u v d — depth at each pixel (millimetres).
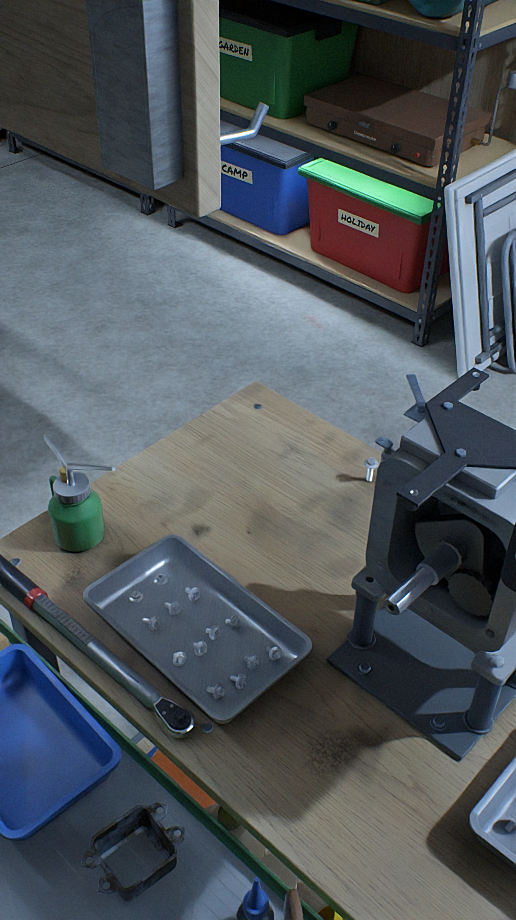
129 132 448
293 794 931
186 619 1087
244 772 949
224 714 989
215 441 1352
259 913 737
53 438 2594
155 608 1099
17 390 2761
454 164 2581
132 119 441
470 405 2744
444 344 2990
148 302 3154
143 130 440
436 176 2691
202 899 805
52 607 1079
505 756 968
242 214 3347
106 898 804
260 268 3345
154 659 1007
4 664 963
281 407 1417
